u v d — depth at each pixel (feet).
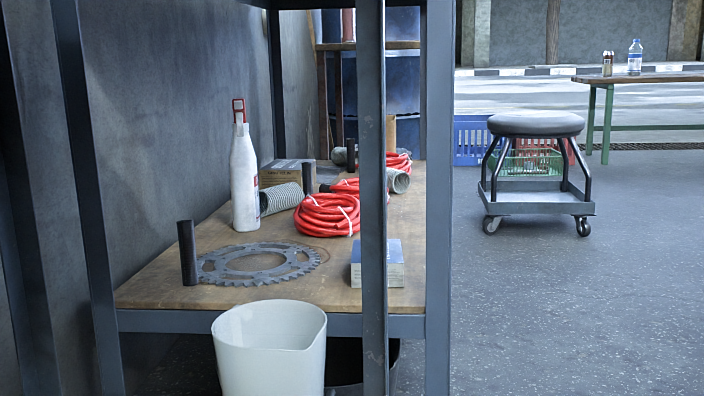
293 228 4.044
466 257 5.961
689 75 10.283
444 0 2.406
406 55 9.531
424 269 3.221
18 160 2.263
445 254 2.651
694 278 5.298
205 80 4.922
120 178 3.509
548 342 4.202
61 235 2.931
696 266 5.582
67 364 2.986
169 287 3.060
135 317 2.899
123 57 3.548
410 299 2.835
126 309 2.904
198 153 4.761
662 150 11.762
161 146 4.071
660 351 4.050
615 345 4.142
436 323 2.731
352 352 3.956
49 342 2.433
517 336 4.299
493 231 6.717
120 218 3.509
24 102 2.659
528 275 5.450
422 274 3.150
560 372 3.812
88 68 3.172
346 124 9.878
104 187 3.330
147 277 3.208
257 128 6.534
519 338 4.268
